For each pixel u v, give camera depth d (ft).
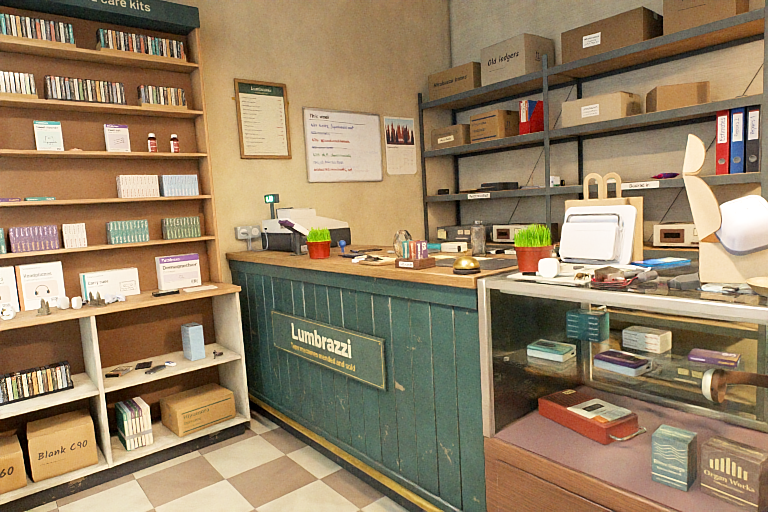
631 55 8.852
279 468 7.446
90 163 7.914
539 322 5.473
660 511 3.623
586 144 10.491
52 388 7.096
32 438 6.777
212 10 9.059
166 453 7.862
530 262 4.604
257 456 7.853
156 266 8.552
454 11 12.810
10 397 6.781
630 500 3.790
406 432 5.888
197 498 6.784
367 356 6.263
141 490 7.067
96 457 7.248
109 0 7.531
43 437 6.859
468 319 4.922
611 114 8.904
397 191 12.083
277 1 9.862
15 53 7.248
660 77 9.246
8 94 6.912
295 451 7.939
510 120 11.057
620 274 3.815
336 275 6.619
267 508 6.460
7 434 7.393
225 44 9.239
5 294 7.057
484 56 10.860
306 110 10.349
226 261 9.439
